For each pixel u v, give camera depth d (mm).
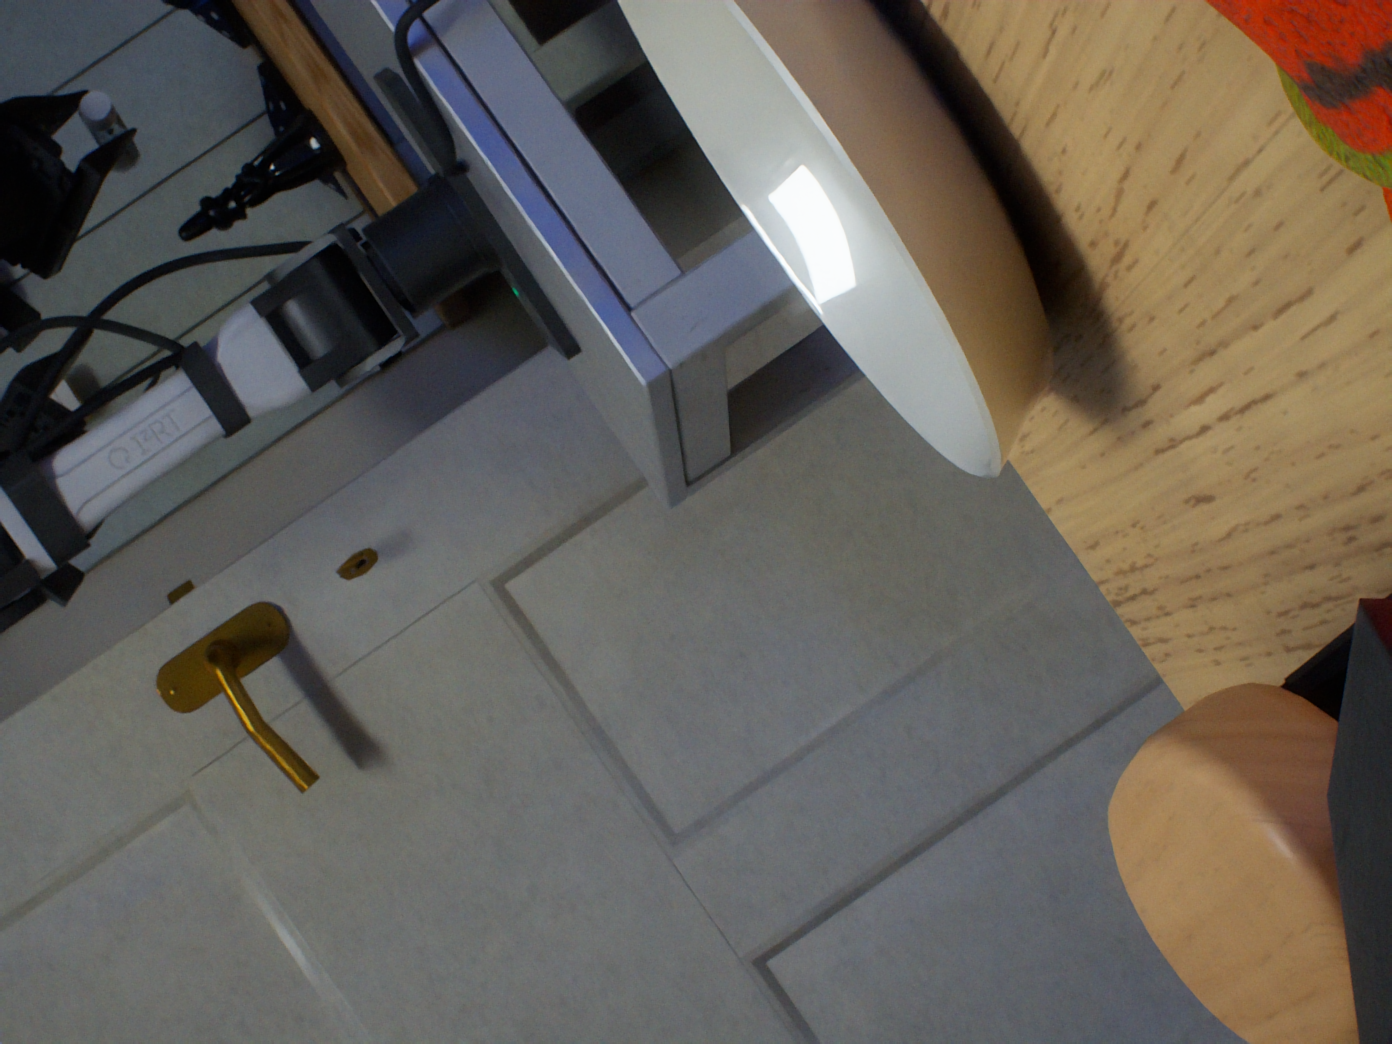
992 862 2315
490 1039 2288
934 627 2328
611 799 2303
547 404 2320
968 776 2313
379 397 2626
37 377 2151
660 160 2648
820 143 538
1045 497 596
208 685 2294
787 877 2303
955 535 2328
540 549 2318
